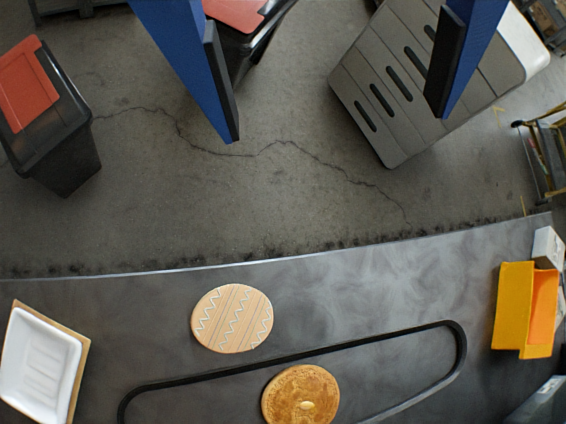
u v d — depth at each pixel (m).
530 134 2.080
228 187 1.343
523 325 0.402
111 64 1.330
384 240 1.473
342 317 0.399
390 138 1.433
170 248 1.227
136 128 1.297
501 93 0.873
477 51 0.068
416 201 1.574
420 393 0.393
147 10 0.054
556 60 2.834
